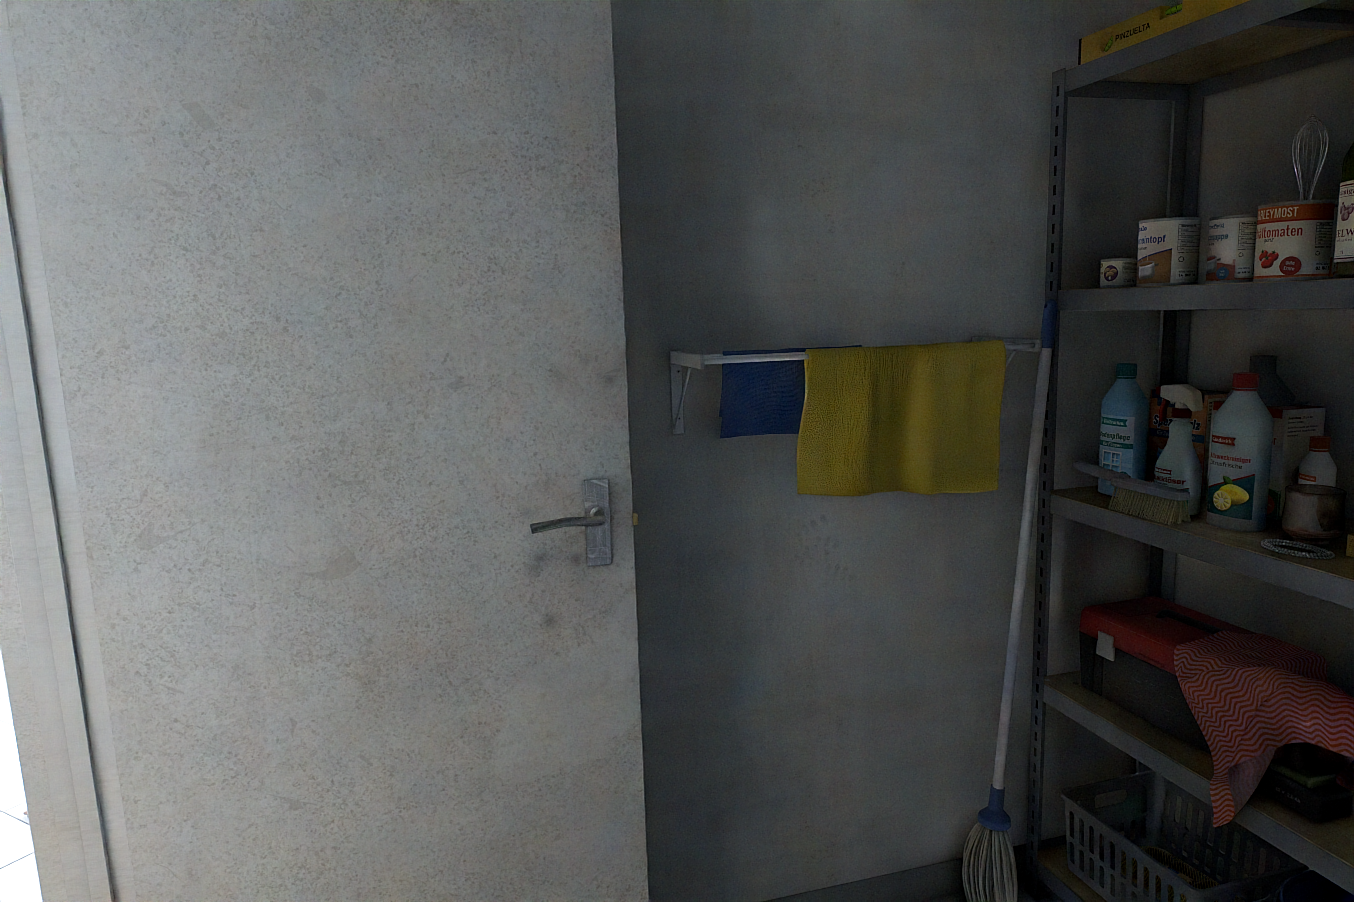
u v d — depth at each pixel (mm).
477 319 1440
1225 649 1667
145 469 1357
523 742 1566
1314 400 1686
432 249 1407
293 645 1448
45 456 1353
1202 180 1888
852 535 1892
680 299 1715
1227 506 1573
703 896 1924
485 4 1372
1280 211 1377
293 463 1406
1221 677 1571
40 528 1363
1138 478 1831
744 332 1760
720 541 1812
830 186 1764
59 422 1359
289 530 1420
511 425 1478
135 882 1445
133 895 1490
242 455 1387
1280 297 1362
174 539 1381
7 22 1268
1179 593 2031
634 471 1741
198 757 1439
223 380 1364
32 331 1332
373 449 1432
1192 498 1677
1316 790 1442
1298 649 1659
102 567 1363
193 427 1364
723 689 1864
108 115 1276
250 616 1425
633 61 1626
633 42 1621
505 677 1540
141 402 1342
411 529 1465
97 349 1317
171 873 1456
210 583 1404
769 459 1815
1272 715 1466
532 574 1524
